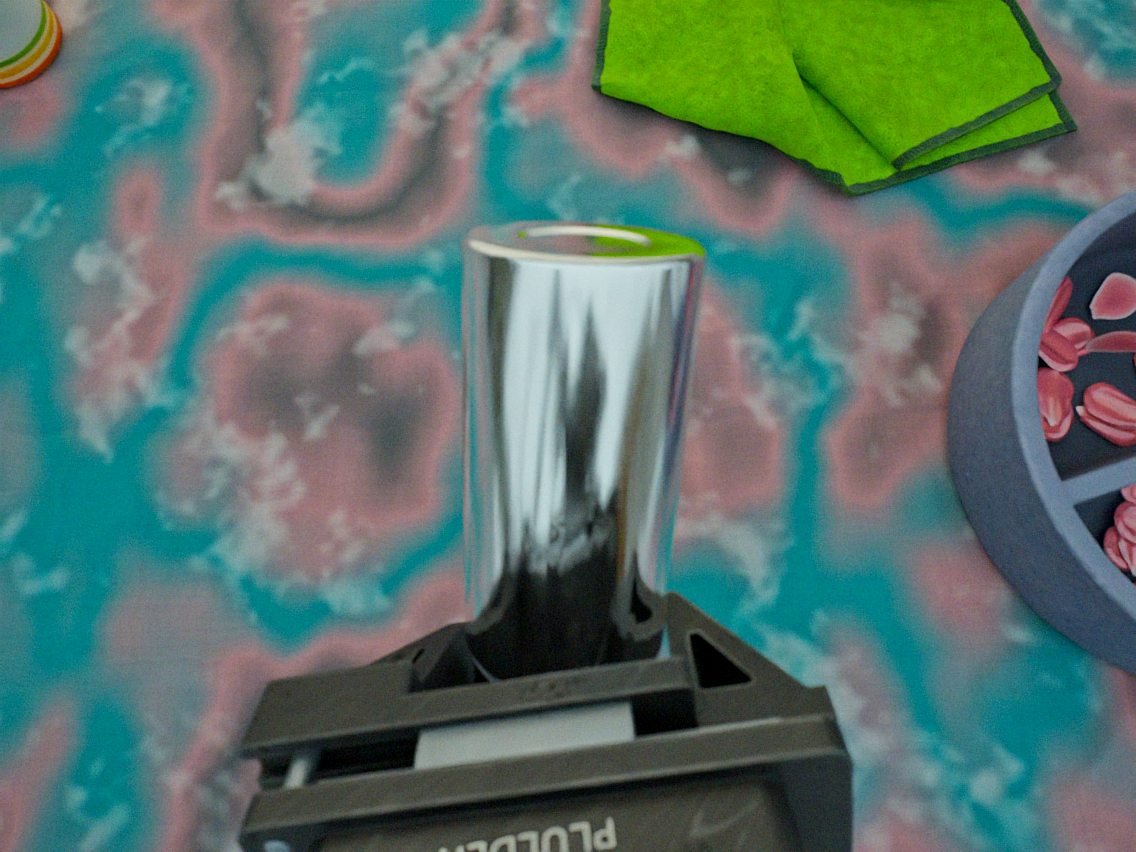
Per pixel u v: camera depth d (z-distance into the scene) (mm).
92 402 307
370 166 335
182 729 273
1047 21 350
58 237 328
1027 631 278
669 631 185
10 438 304
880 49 332
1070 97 338
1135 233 287
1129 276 298
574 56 349
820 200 327
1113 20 349
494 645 172
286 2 360
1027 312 251
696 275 147
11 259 326
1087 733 268
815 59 329
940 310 312
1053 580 249
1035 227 321
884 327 310
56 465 301
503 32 353
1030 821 261
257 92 346
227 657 280
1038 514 240
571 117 340
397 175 333
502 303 141
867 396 303
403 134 339
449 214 328
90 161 338
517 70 347
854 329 310
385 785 131
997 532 267
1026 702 271
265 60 351
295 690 154
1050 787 263
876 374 305
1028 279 263
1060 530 233
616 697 139
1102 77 341
